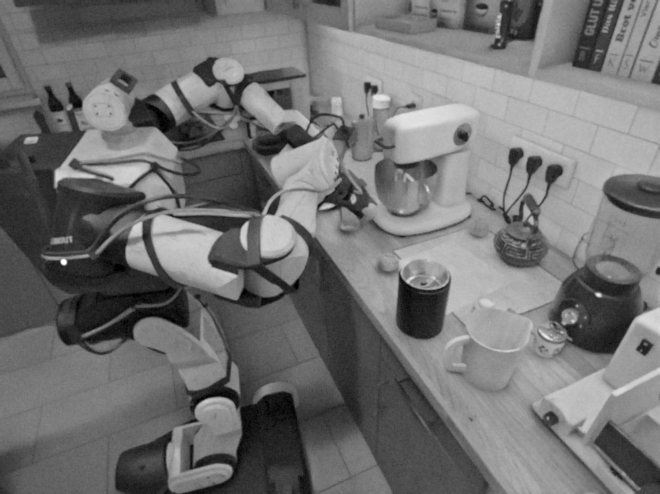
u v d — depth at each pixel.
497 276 1.127
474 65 1.317
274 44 2.498
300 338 2.183
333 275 1.380
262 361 2.072
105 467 1.677
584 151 1.048
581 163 1.065
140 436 1.779
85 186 0.573
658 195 0.725
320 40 2.372
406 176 1.291
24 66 2.087
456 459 0.895
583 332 0.883
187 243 0.564
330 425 1.769
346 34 2.060
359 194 0.917
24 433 1.824
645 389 0.659
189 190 2.166
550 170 1.117
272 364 2.053
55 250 0.584
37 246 0.749
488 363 0.783
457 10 1.136
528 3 0.941
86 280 0.595
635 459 0.624
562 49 0.757
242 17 2.353
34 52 2.073
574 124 1.054
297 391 1.918
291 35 2.509
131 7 2.129
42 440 1.790
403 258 1.219
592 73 0.709
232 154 2.153
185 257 0.560
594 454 0.707
